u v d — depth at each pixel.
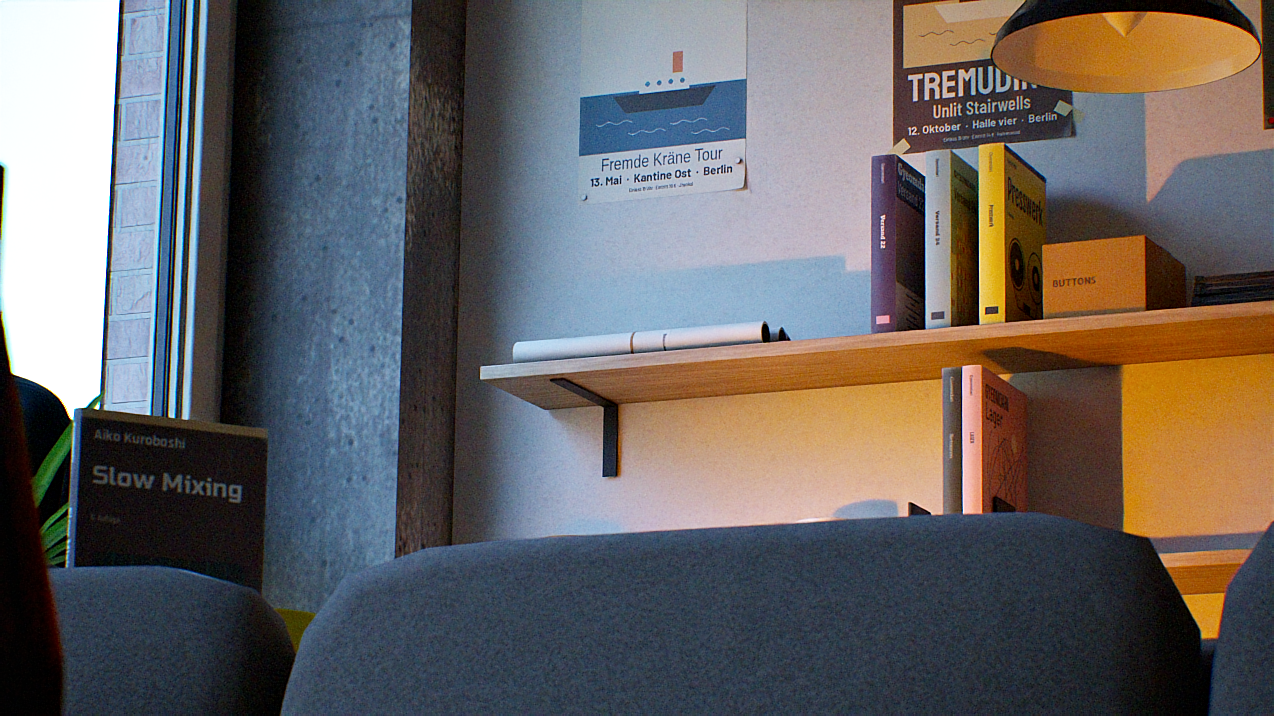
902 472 5.807
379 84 6.106
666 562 2.143
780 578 2.103
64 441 2.805
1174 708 2.000
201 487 2.725
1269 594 1.984
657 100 6.119
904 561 2.079
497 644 2.144
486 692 2.126
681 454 5.967
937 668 2.021
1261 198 5.666
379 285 6.025
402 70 6.094
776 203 5.993
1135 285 5.477
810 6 6.044
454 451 6.134
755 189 6.014
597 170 6.137
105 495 2.689
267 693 2.244
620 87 6.152
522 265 6.157
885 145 5.938
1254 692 1.957
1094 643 2.007
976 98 5.890
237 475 2.741
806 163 5.987
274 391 6.063
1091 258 5.517
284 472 6.023
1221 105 5.724
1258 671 1.962
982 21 5.914
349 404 6.001
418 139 6.099
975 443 5.512
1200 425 5.629
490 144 6.230
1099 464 5.680
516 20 6.260
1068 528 2.061
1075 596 2.026
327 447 6.000
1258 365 5.612
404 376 5.988
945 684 2.014
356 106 6.115
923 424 5.810
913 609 2.052
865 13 6.001
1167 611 2.023
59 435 4.315
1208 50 5.373
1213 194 5.698
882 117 5.950
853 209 5.936
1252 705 1.953
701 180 6.056
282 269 6.106
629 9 6.177
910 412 5.823
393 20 6.121
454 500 6.115
